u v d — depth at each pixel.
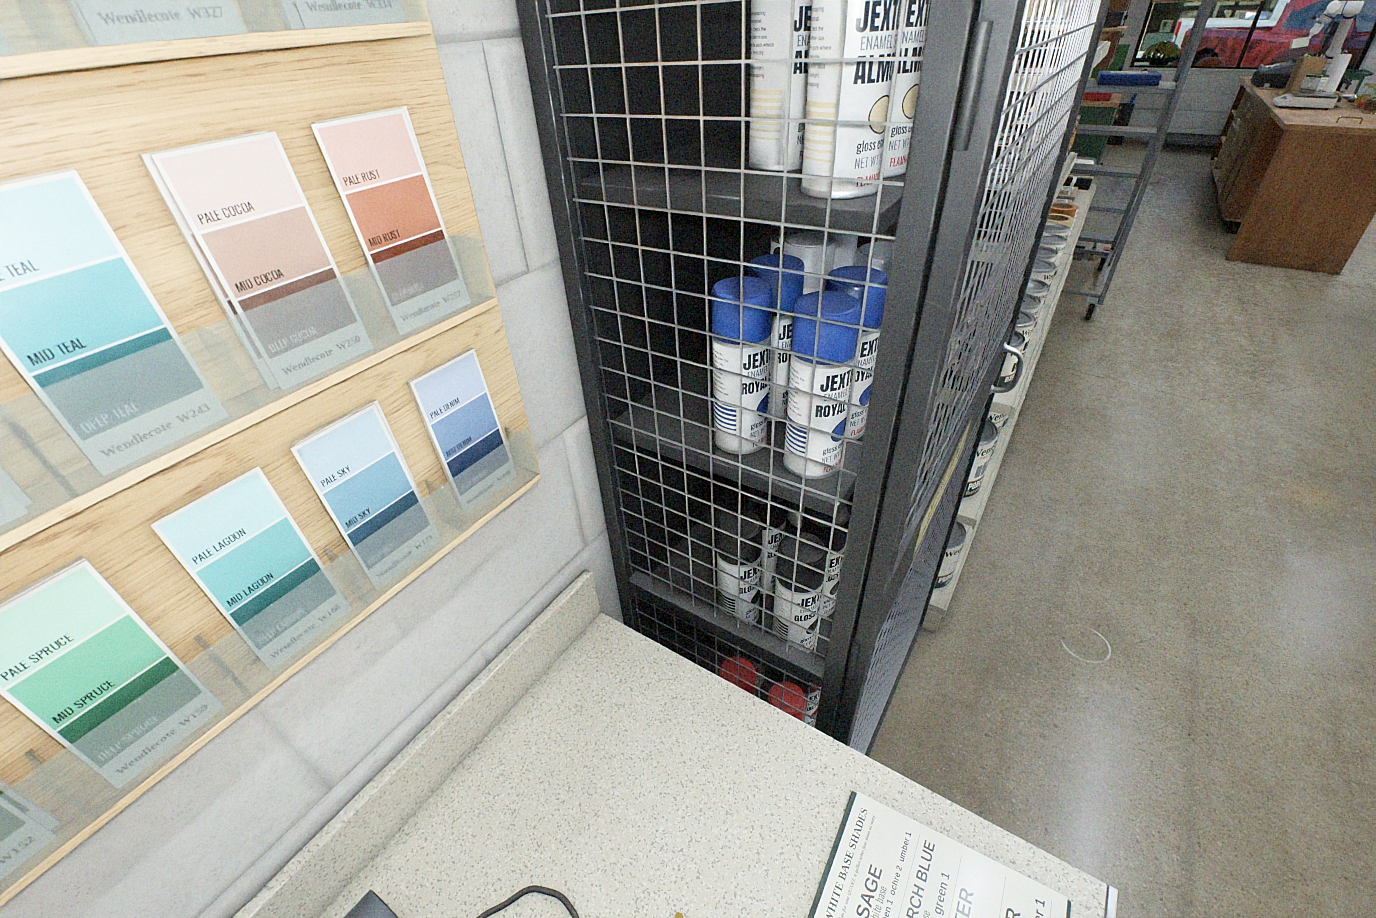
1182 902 1.269
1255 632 1.797
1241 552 2.057
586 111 0.586
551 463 0.730
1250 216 4.073
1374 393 2.796
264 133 0.361
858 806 0.652
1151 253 4.449
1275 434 2.584
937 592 1.858
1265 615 1.843
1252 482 2.343
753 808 0.668
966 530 1.953
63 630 0.346
